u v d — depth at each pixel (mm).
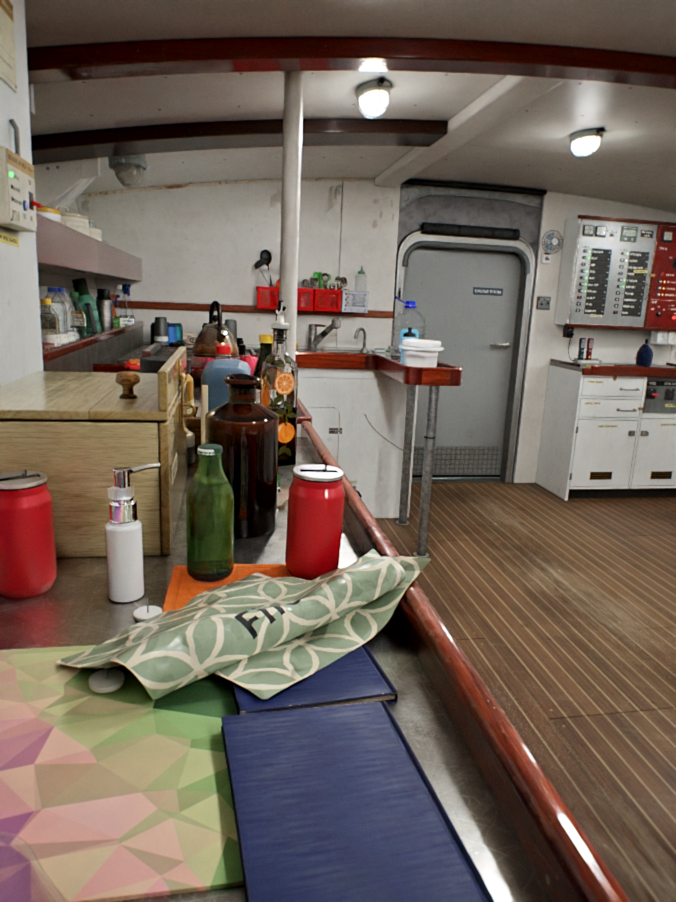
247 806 390
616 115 2555
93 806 398
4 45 1119
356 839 372
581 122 2676
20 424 731
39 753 442
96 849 367
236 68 1802
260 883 338
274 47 1737
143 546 790
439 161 3515
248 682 512
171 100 2217
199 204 3889
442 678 526
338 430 3624
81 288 3185
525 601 2797
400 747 455
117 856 363
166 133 2517
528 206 4265
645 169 3427
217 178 3780
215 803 406
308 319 4164
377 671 552
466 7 1604
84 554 780
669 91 2243
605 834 1552
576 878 325
